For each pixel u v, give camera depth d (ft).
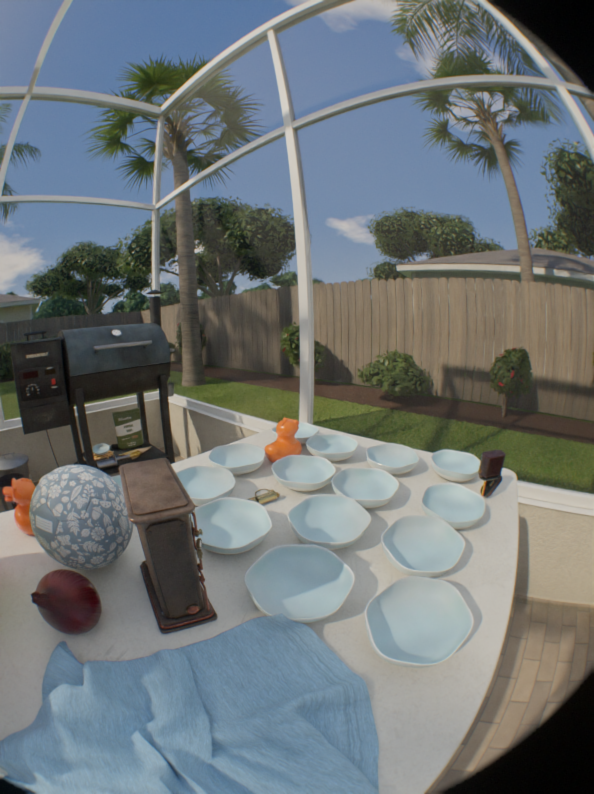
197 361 17.098
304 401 4.602
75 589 0.667
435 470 1.546
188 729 0.334
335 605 0.760
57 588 0.630
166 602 0.718
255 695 0.469
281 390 15.131
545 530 1.725
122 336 5.254
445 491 1.294
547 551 1.627
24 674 0.387
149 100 13.793
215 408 6.428
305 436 2.436
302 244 4.118
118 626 0.716
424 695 0.330
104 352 4.909
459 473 1.368
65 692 0.326
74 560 0.829
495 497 1.177
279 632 0.709
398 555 0.963
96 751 0.180
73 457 6.609
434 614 0.610
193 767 0.208
